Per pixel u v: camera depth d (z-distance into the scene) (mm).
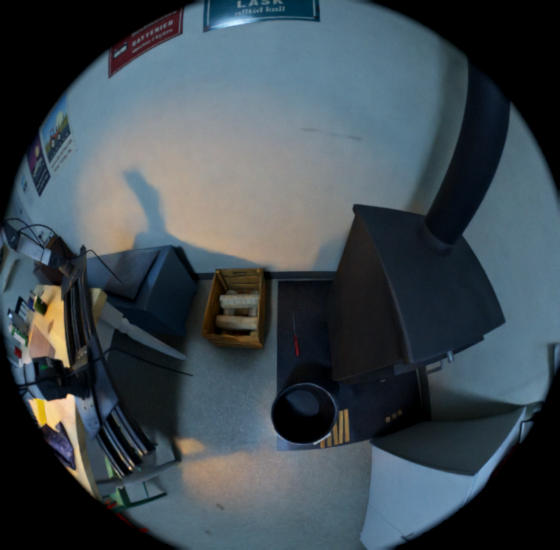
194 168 611
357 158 588
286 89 372
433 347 225
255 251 1061
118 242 903
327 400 679
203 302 1181
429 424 536
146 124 381
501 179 220
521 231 185
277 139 542
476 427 204
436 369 458
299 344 1015
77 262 392
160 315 773
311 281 1274
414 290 295
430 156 493
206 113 421
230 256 1092
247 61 264
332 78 321
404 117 387
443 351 218
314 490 474
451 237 305
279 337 1042
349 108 415
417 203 723
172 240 950
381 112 400
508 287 283
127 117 311
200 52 186
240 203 785
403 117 389
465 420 324
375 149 540
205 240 971
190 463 541
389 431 653
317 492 462
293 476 546
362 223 421
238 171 650
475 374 391
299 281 1275
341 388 851
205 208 792
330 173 659
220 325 967
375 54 184
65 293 302
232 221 871
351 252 544
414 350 228
